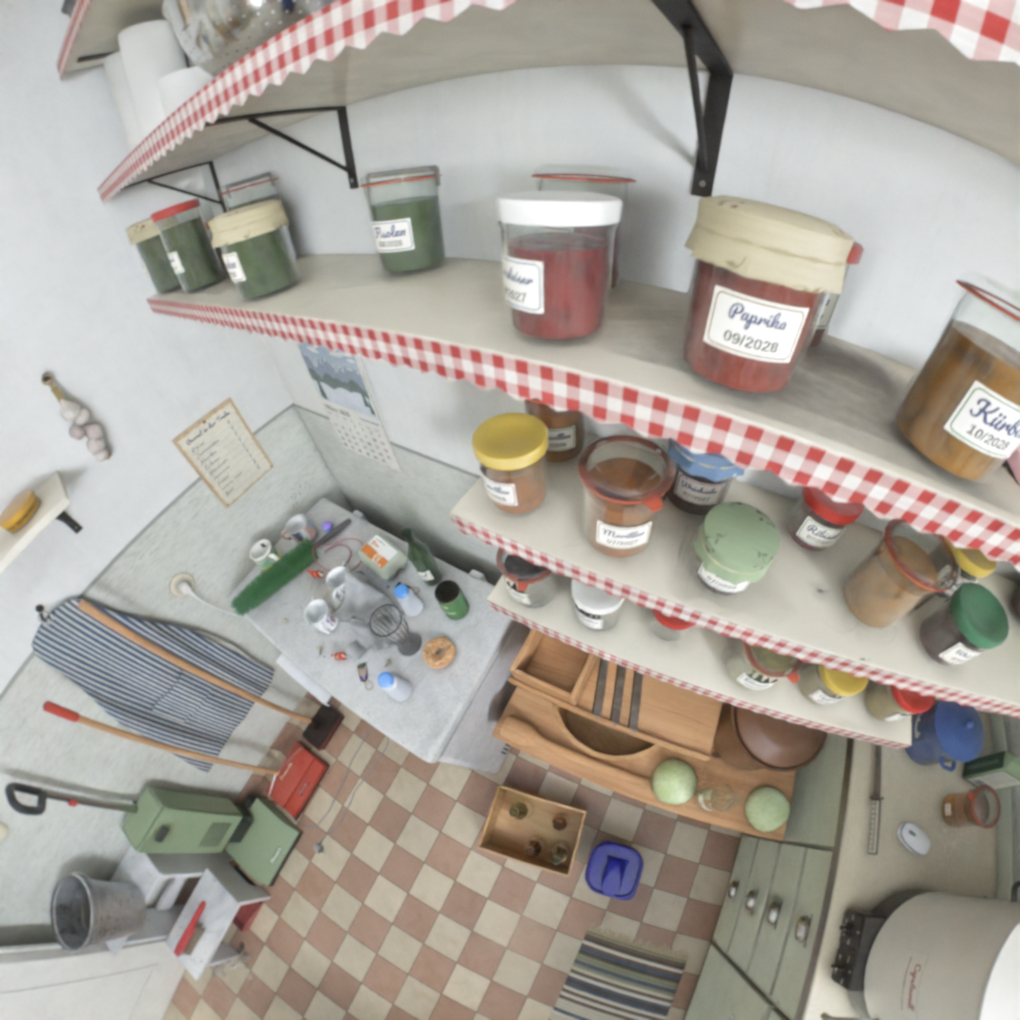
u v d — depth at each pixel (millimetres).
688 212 380
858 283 365
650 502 403
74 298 338
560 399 308
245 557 998
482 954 873
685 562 511
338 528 1128
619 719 897
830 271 201
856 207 311
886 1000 325
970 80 117
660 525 550
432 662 890
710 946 904
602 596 641
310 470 1200
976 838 622
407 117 362
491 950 890
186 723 762
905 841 634
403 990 710
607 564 497
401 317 342
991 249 274
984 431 205
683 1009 786
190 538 787
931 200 273
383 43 169
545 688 870
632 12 152
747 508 454
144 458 610
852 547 556
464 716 888
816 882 679
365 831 1104
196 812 680
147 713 626
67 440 404
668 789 902
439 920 933
